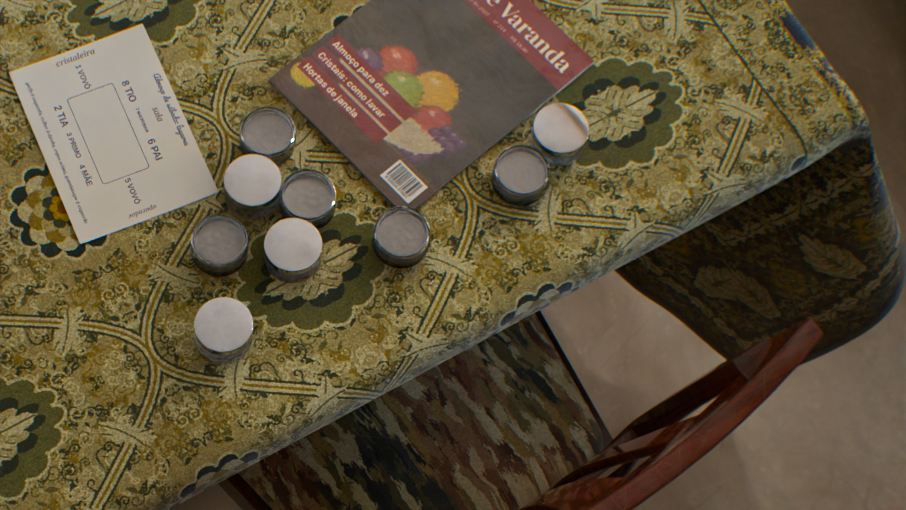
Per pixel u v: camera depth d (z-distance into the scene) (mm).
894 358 2905
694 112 2175
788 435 2867
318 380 2071
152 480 2039
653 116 2173
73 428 2060
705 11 2215
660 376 2894
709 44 2202
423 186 2139
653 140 2164
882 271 2442
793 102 2176
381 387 2090
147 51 2193
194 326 2061
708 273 2625
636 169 2152
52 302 2103
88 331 2093
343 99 2170
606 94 2181
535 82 2178
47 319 2097
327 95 2172
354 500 2340
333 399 2071
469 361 2388
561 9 2214
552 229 2127
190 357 2084
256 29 2204
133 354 2085
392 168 2145
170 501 2053
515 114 2166
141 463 2044
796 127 2165
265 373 2077
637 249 2139
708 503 2835
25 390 2073
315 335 2091
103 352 2086
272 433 2060
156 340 2090
